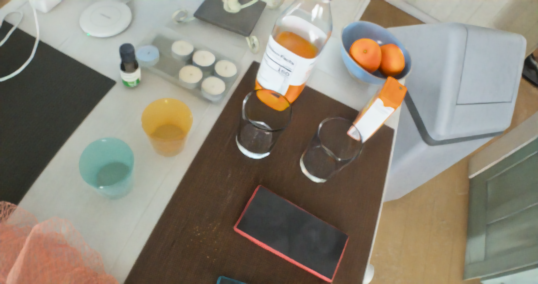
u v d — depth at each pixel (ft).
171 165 1.456
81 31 1.694
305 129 1.751
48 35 1.618
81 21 1.686
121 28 1.738
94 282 1.018
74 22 1.712
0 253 0.924
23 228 1.067
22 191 1.186
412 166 3.091
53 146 1.326
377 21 6.809
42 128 1.350
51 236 1.047
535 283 3.450
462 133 2.582
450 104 2.405
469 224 4.679
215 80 1.696
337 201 1.582
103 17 1.742
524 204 3.725
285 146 1.664
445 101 2.401
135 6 1.897
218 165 1.513
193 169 1.469
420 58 2.582
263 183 1.529
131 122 1.506
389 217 4.430
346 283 1.382
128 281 1.152
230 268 1.292
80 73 1.551
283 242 1.372
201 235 1.329
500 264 3.651
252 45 1.901
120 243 1.222
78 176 1.304
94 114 1.470
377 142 1.841
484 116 2.622
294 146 1.678
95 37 1.699
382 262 4.055
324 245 1.412
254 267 1.319
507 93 2.661
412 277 4.043
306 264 1.347
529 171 3.915
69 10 1.747
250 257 1.336
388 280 3.944
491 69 2.471
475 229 4.483
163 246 1.261
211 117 1.642
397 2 7.285
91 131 1.424
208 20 1.904
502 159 4.576
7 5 1.641
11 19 1.600
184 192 1.403
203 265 1.267
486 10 6.521
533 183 3.748
